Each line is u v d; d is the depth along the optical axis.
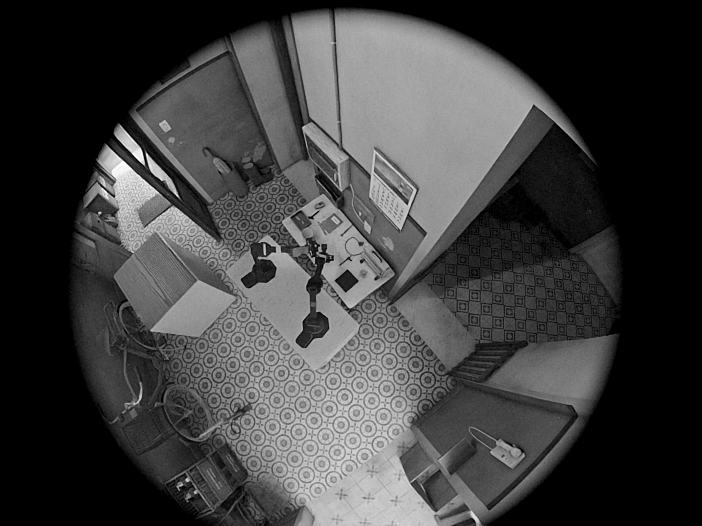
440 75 0.614
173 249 2.179
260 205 3.112
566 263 2.772
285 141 2.867
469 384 2.196
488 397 1.832
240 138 2.661
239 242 2.985
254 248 1.573
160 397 1.969
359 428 2.404
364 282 1.970
